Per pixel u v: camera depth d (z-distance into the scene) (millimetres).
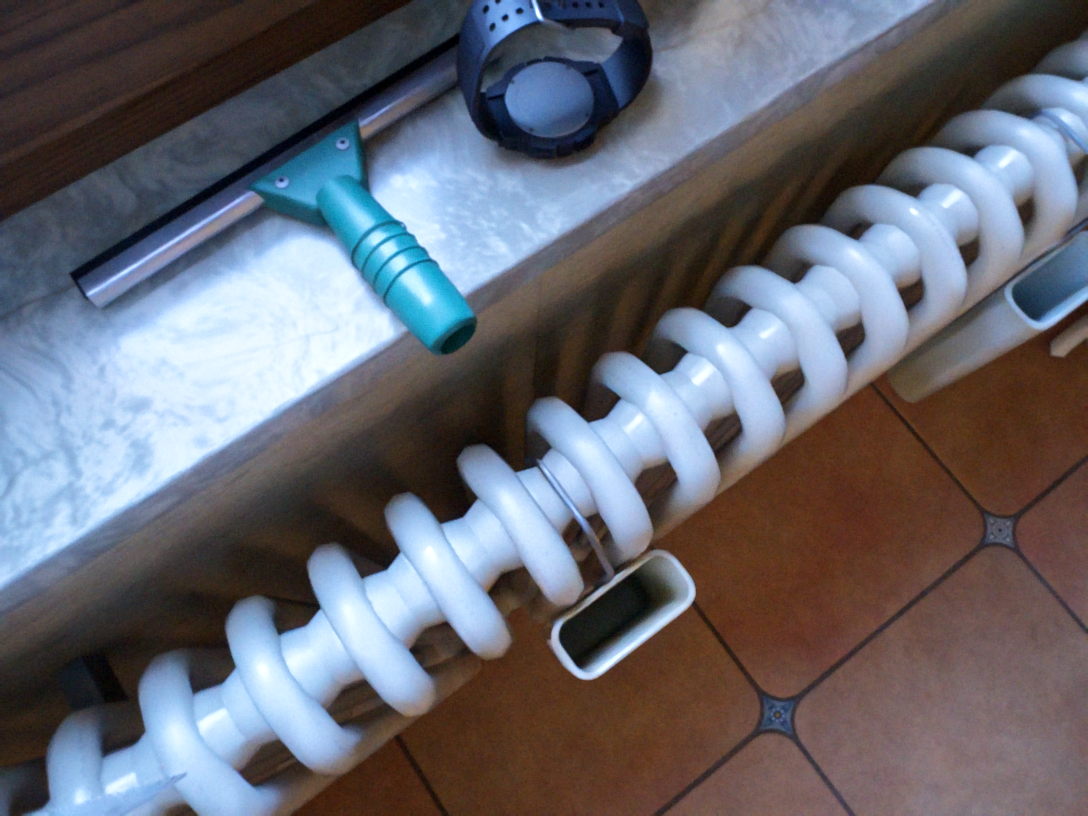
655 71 373
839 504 1158
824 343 433
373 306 334
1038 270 608
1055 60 527
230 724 374
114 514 306
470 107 330
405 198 349
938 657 1099
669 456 424
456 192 351
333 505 538
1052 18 653
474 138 359
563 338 546
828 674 1089
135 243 331
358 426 440
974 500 1167
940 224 452
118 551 379
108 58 286
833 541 1142
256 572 557
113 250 330
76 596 393
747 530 1142
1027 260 523
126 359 324
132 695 631
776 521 1148
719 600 1112
